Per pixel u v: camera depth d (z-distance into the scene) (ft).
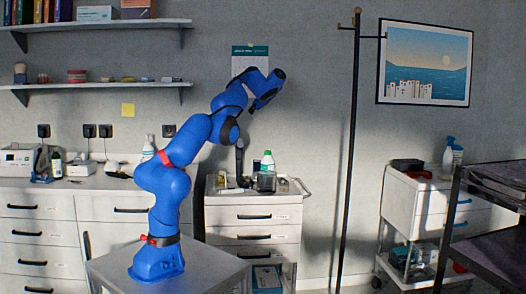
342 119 7.080
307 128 7.014
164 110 6.576
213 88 6.630
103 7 5.566
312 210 7.345
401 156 7.412
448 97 7.257
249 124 6.845
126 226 5.265
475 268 4.382
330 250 7.581
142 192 5.108
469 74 7.237
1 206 4.917
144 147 6.296
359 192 7.421
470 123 7.527
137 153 6.592
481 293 7.091
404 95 7.103
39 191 4.879
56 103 6.250
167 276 3.922
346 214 6.336
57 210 5.065
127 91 6.415
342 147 7.186
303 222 7.367
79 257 5.248
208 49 6.488
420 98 7.166
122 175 5.582
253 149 6.943
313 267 7.603
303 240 7.444
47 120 6.278
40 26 5.300
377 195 7.496
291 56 6.719
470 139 7.600
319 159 7.164
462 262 4.634
